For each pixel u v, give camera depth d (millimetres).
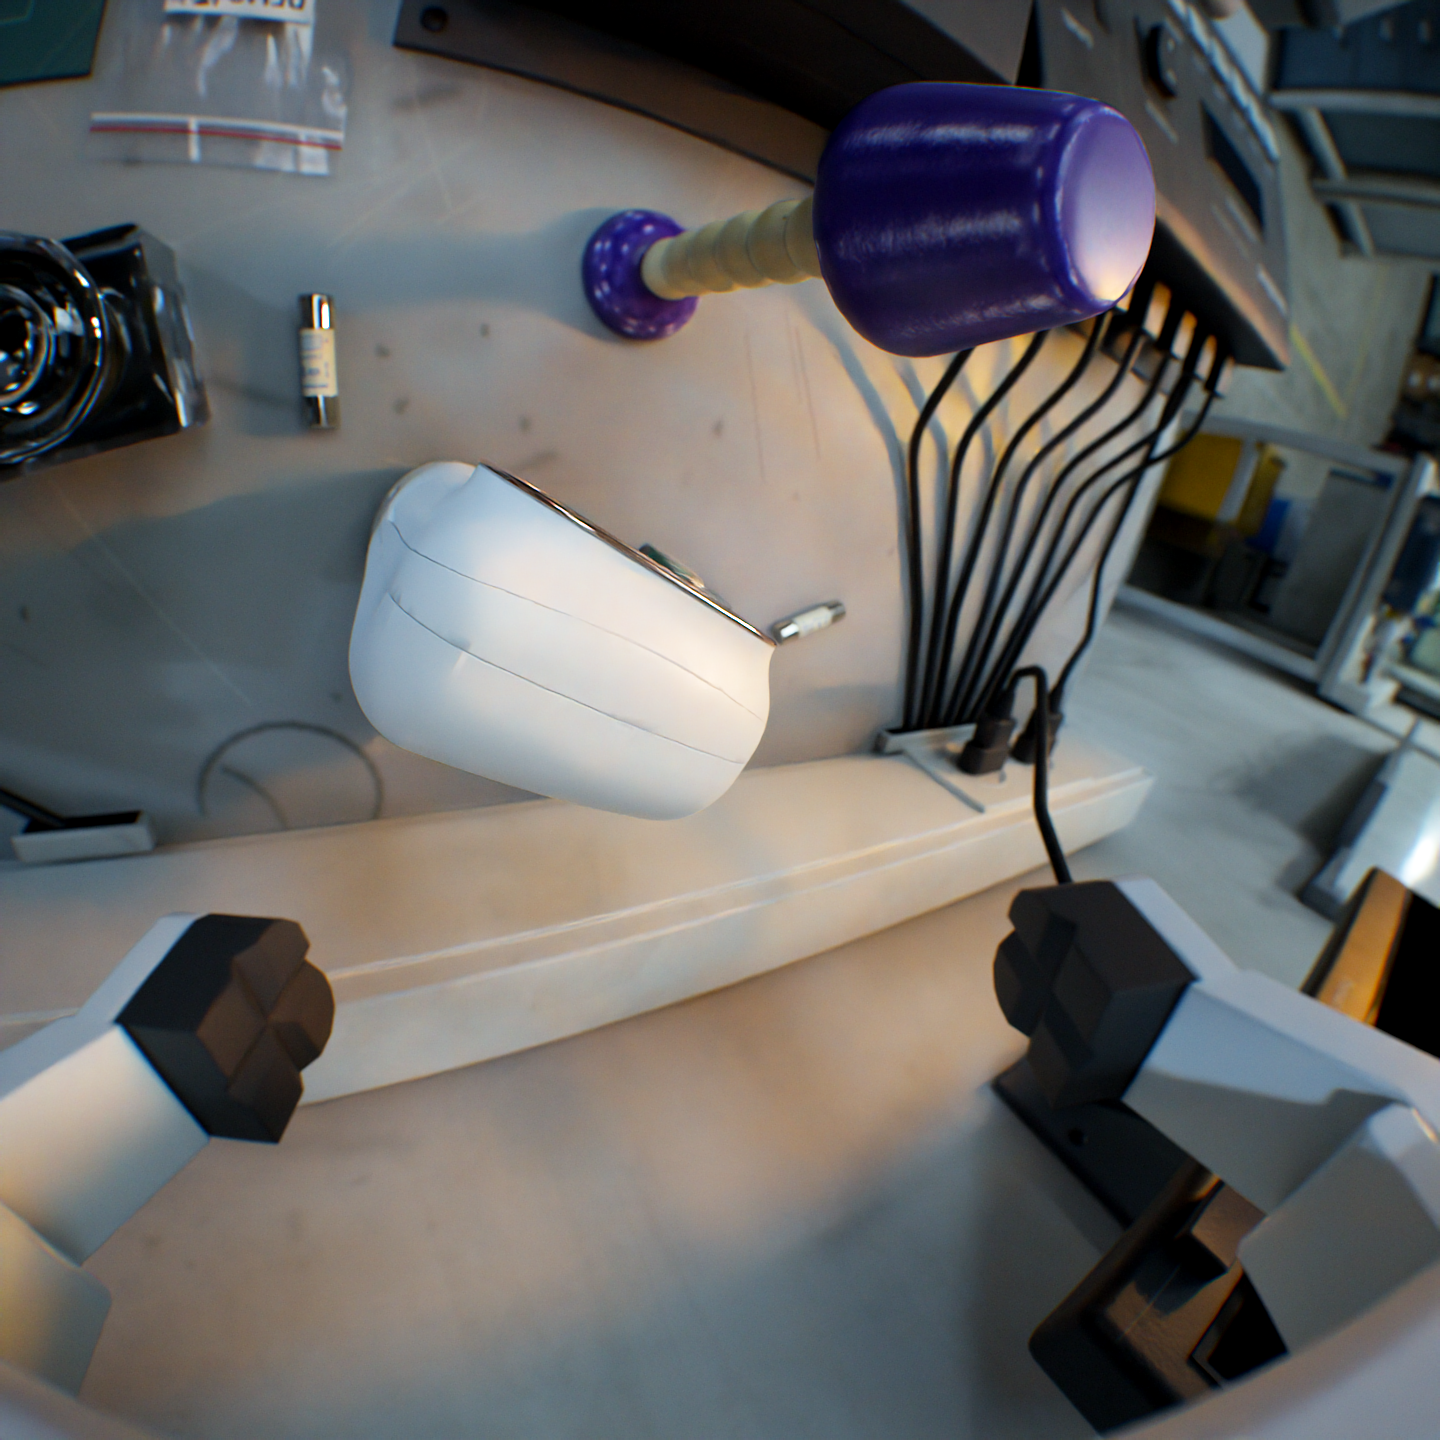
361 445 170
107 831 166
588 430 203
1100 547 401
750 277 133
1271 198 251
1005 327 84
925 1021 273
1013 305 77
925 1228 186
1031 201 63
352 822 225
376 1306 132
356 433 167
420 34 117
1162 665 1139
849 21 118
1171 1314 74
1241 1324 70
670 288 164
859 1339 150
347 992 159
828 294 220
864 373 246
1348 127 1181
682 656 126
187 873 176
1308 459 2467
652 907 217
